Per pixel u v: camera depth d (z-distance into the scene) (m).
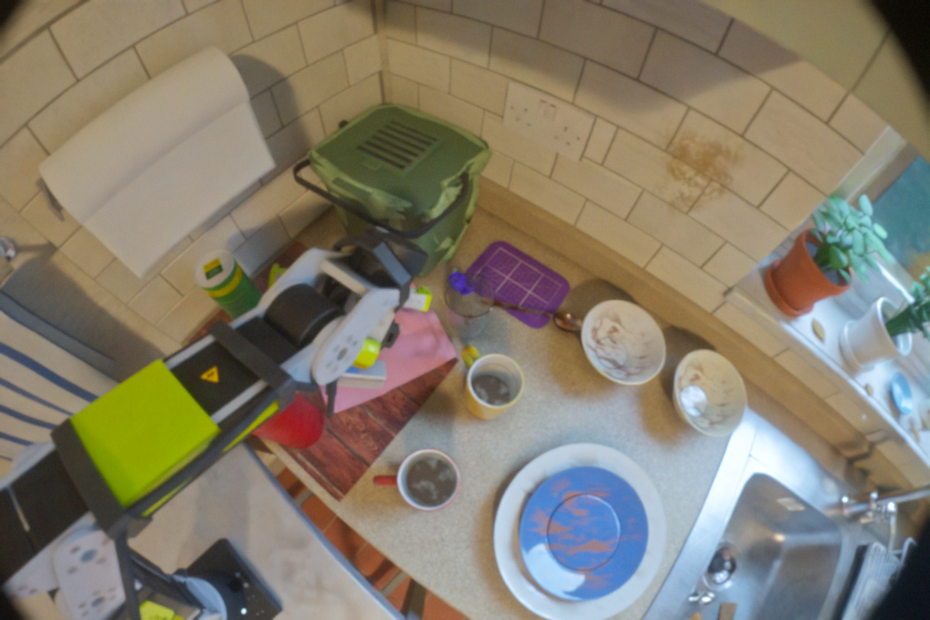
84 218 0.273
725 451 0.535
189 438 0.173
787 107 0.298
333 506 0.501
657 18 0.329
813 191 0.336
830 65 0.090
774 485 0.517
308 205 0.714
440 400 0.584
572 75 0.460
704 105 0.371
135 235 0.337
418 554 0.473
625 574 0.433
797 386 0.529
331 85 0.574
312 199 0.713
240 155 0.399
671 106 0.401
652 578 0.428
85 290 0.408
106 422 0.161
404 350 0.613
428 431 0.560
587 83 0.455
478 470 0.533
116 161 0.275
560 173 0.608
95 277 0.409
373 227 0.322
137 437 0.162
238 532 0.464
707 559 0.450
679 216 0.512
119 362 0.518
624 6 0.342
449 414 0.573
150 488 0.150
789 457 0.520
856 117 0.241
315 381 0.268
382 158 0.538
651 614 0.417
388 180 0.523
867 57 0.075
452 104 0.640
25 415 0.319
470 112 0.629
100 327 0.457
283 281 0.270
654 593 0.435
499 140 0.639
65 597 0.108
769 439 0.539
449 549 0.477
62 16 0.199
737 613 0.515
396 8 0.535
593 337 0.616
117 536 0.124
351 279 0.290
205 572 0.417
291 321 0.254
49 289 0.355
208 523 0.465
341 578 0.444
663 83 0.386
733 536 0.601
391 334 0.355
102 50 0.262
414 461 0.504
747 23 0.105
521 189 0.697
